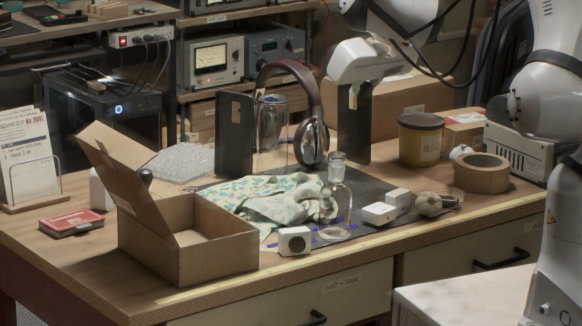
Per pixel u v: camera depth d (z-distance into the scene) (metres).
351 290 2.325
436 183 2.576
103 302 2.128
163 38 4.370
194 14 4.580
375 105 2.758
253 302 2.213
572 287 1.889
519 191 2.538
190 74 4.661
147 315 2.089
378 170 2.643
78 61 4.288
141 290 2.153
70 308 2.323
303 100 4.944
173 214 2.344
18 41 4.144
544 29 1.853
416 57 2.598
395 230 2.365
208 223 2.329
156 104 4.568
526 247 2.544
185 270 2.149
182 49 4.612
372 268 2.335
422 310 2.026
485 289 2.089
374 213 2.356
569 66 1.799
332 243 2.308
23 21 4.317
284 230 2.260
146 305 2.103
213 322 2.182
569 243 1.893
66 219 2.384
